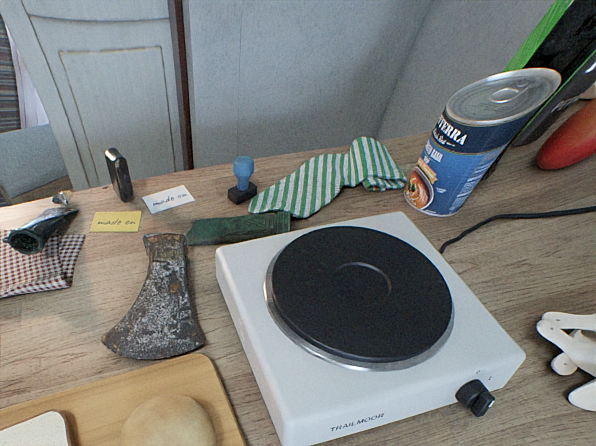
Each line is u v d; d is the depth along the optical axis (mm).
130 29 910
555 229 490
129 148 1132
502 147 447
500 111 431
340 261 373
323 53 897
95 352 402
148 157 1172
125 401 354
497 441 340
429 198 499
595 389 356
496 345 330
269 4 805
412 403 324
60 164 1391
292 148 1084
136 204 537
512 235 490
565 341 369
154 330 399
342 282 361
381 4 880
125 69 957
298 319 335
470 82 837
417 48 946
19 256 482
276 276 364
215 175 572
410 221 423
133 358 397
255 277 379
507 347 329
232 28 810
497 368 324
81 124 1043
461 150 442
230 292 380
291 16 829
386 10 891
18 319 428
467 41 848
